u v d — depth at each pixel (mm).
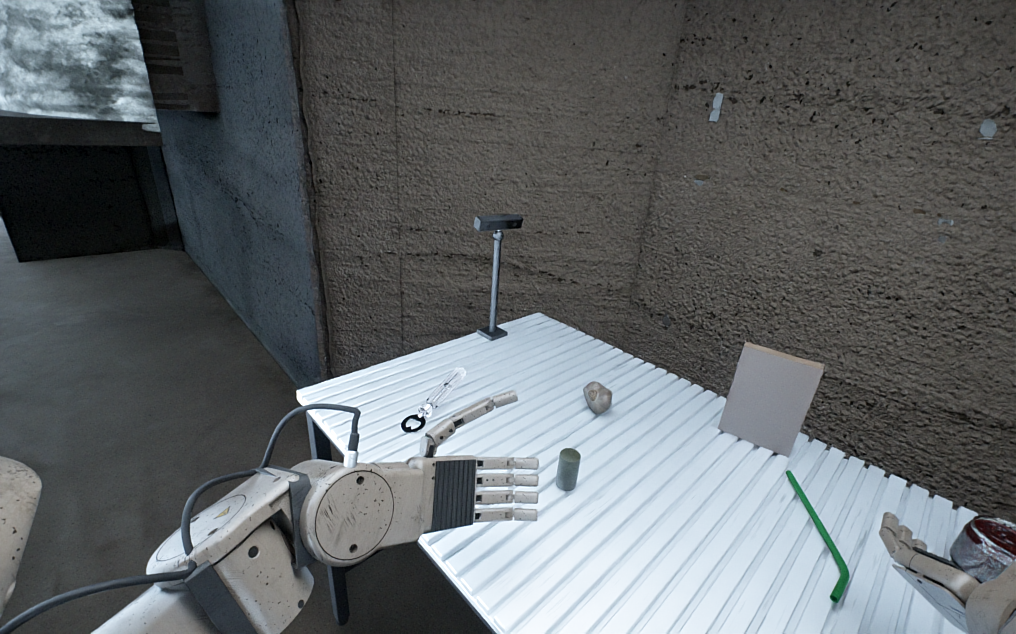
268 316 2248
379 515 398
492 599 553
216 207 2594
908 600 609
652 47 1369
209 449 1756
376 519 395
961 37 947
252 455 1745
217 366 2292
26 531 167
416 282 1652
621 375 1088
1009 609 366
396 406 895
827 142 1161
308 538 356
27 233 3326
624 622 540
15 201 3233
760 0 1191
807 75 1151
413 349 1767
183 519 334
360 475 390
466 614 1256
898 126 1054
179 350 2403
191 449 1749
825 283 1228
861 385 1217
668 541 653
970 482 1102
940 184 1025
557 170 1507
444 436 513
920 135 1032
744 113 1285
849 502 768
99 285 3089
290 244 1766
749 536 671
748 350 831
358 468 390
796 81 1172
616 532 674
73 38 1665
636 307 1699
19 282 3031
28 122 1626
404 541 412
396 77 1380
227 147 2075
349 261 1617
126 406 1952
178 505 1509
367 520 389
